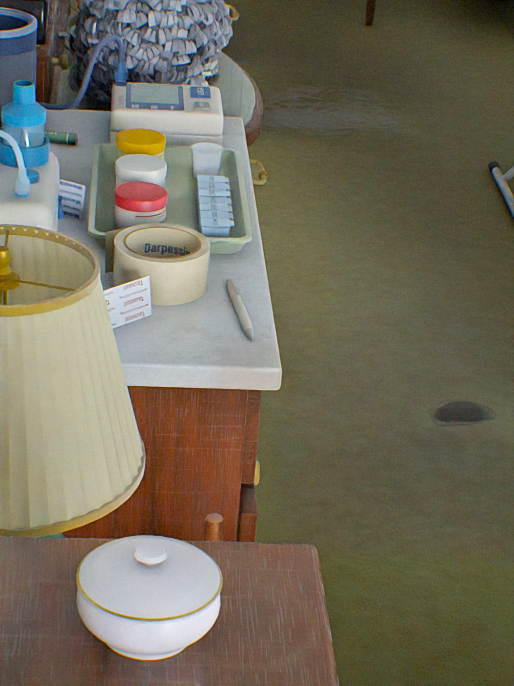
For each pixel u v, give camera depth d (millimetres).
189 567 910
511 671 2565
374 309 3646
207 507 1718
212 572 913
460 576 2778
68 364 1326
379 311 3639
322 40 5347
